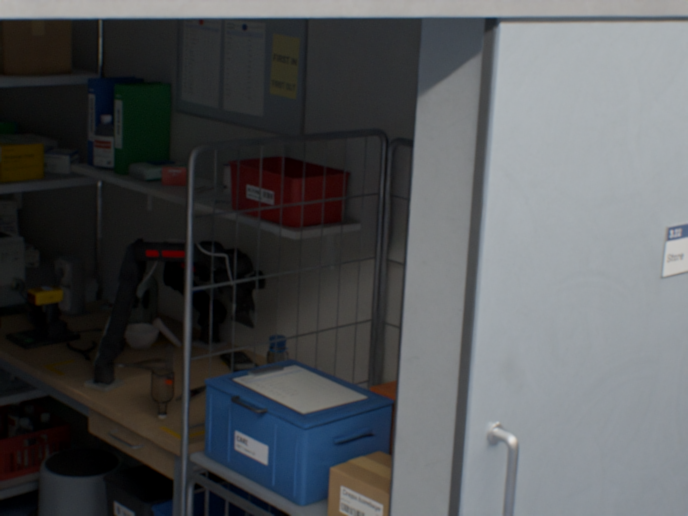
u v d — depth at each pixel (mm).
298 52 3969
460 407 2453
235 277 3391
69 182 4744
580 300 2608
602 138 2544
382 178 3677
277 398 3213
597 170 2555
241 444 3256
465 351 2425
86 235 5056
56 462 4479
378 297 3748
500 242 2397
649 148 2661
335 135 3515
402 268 3754
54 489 4382
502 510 2506
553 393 2612
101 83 4481
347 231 3828
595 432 2746
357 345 3943
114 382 3920
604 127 2541
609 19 2480
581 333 2635
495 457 2525
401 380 2648
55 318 4339
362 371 3940
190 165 3208
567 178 2495
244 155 4244
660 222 2747
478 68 2389
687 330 2913
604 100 2523
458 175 2459
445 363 2547
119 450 4965
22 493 5156
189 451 3518
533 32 2336
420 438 2627
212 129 4357
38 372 4040
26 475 4942
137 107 4399
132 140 4413
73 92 4996
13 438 4869
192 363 4176
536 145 2409
